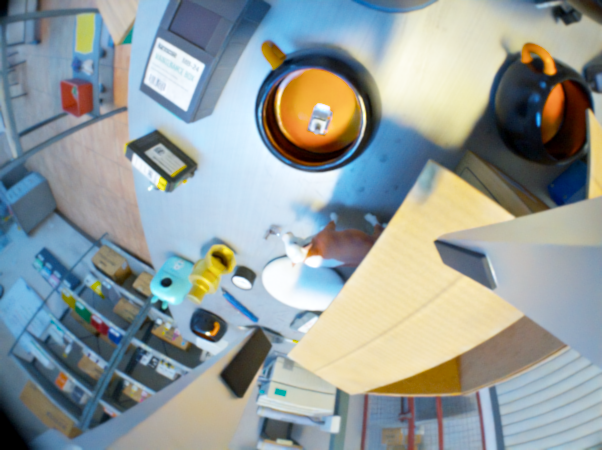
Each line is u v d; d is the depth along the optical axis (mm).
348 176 251
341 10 152
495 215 83
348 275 351
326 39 171
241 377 55
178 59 151
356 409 2031
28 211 1461
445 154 216
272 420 1683
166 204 323
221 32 137
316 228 302
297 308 438
